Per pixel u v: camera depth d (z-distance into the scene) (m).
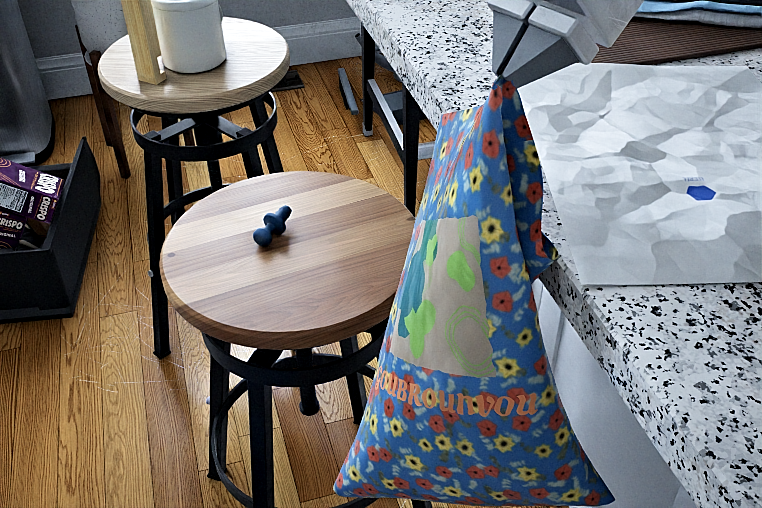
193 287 0.963
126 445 1.517
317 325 0.909
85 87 2.596
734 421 0.402
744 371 0.428
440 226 0.519
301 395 1.211
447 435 0.555
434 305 0.526
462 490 0.584
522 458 0.540
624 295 0.476
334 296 0.947
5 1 2.063
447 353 0.527
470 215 0.483
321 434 1.532
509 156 0.495
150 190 1.484
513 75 0.454
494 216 0.472
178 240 1.035
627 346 0.444
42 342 1.733
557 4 0.446
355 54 2.803
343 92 2.537
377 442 0.604
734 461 0.384
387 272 0.980
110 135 2.142
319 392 1.614
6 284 1.738
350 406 1.584
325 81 2.668
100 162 2.294
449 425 0.550
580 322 0.490
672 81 0.683
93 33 1.996
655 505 1.014
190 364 1.677
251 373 1.003
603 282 0.483
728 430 0.398
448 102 0.663
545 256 0.486
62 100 2.586
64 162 2.296
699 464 0.392
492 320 0.497
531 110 0.646
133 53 1.323
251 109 1.603
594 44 0.445
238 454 1.498
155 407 1.588
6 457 1.499
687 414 0.406
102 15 1.957
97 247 1.989
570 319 0.503
